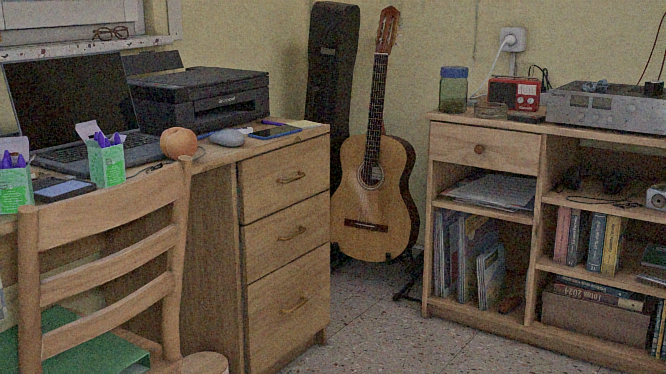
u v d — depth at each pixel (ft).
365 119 9.287
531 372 6.790
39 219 3.044
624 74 7.277
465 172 8.150
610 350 6.711
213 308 6.147
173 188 3.757
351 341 7.377
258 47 8.612
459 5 8.133
